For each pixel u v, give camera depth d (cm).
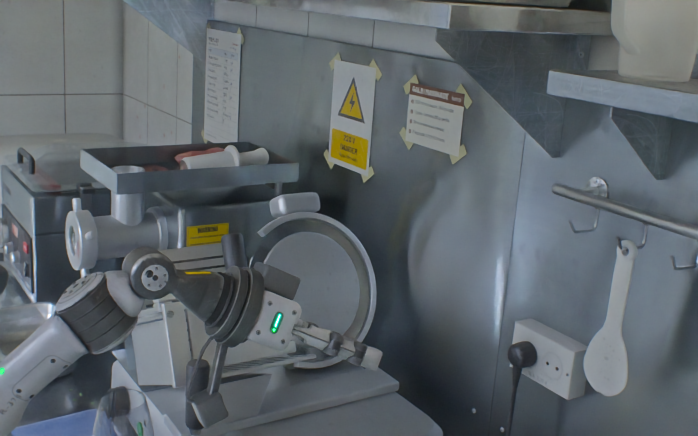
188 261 138.6
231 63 211.7
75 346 66.1
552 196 123.4
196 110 233.6
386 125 157.4
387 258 160.6
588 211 117.9
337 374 148.2
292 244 148.9
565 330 123.3
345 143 169.6
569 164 120.1
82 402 150.1
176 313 111.5
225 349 72.0
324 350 73.3
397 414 135.7
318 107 177.8
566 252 122.0
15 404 66.8
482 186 136.1
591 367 108.4
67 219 166.0
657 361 110.0
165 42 252.0
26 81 271.6
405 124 152.4
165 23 216.8
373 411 136.1
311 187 183.0
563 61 117.5
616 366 104.9
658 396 110.4
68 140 250.6
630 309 113.1
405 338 157.7
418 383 155.3
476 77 109.6
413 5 101.4
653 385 110.9
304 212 151.4
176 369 110.1
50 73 275.0
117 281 66.6
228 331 69.9
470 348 141.9
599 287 117.3
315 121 179.3
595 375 108.0
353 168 167.8
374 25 159.8
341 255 153.8
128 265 68.2
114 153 175.9
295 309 71.6
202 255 140.1
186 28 220.2
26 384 66.3
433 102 144.8
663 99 87.9
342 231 155.1
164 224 168.8
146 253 67.6
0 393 66.1
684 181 104.5
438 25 97.8
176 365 110.2
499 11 100.0
